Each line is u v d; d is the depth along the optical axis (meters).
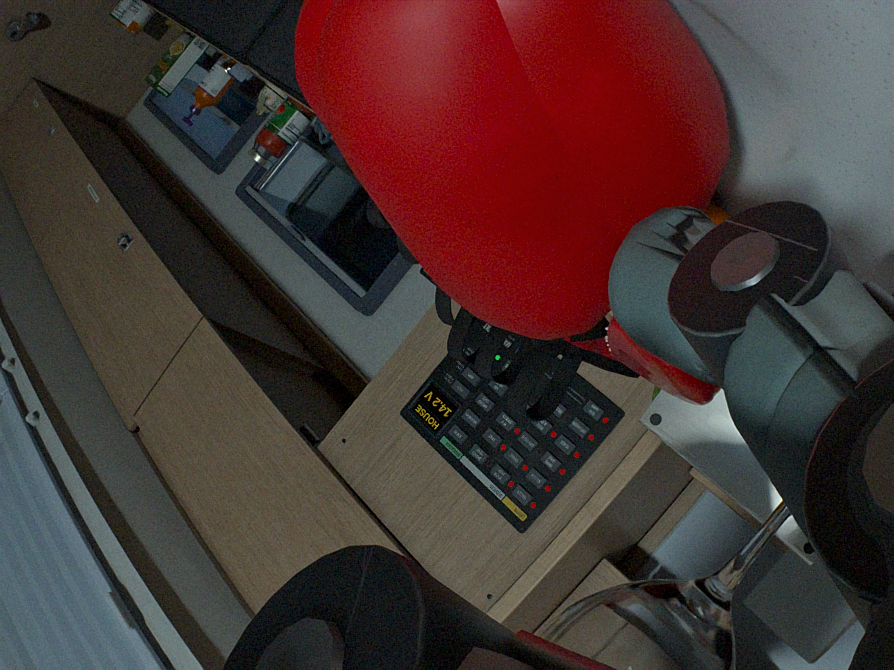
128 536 1.045
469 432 0.962
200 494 1.124
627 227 0.122
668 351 0.068
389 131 0.102
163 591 0.988
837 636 0.436
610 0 0.092
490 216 0.110
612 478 0.835
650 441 0.827
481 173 0.105
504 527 0.904
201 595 1.022
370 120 0.103
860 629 0.961
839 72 0.105
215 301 1.387
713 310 0.056
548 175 0.107
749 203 0.190
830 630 0.440
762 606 0.491
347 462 1.037
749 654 1.034
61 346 1.372
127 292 1.366
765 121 0.142
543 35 0.093
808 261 0.051
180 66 1.710
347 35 0.098
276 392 1.278
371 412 1.043
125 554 0.989
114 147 2.039
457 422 0.974
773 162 0.156
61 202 1.617
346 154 0.115
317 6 0.113
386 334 1.560
